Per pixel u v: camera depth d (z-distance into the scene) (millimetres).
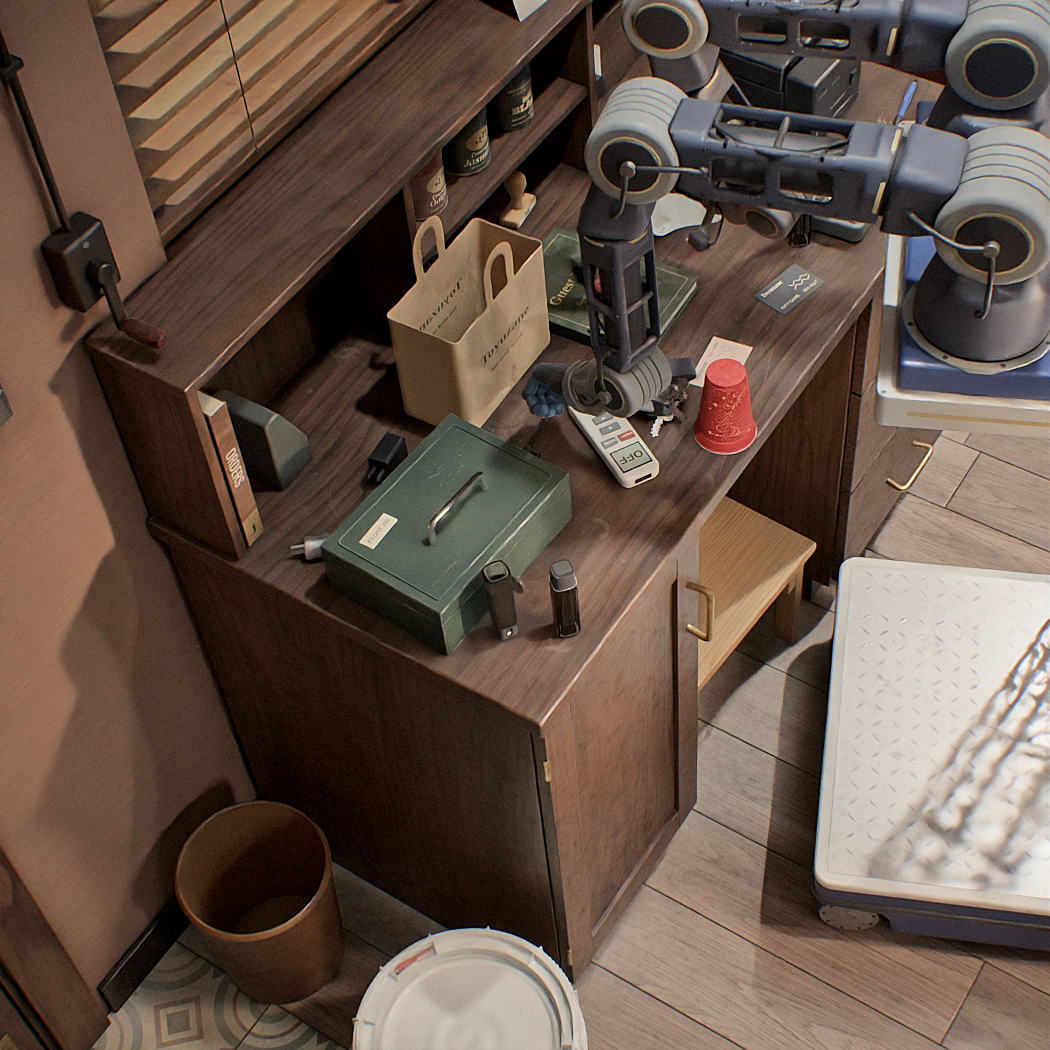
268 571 2191
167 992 2717
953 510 3197
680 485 2235
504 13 2338
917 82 2693
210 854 2631
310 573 2185
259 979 2604
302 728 2495
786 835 2817
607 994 2671
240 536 2183
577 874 2408
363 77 2313
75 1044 2622
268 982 2613
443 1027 2404
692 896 2762
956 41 1873
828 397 2686
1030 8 1858
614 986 2678
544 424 2301
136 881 2613
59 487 2090
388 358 2404
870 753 2689
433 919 2758
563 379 2118
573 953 2547
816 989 2656
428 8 2397
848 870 2571
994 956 2670
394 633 2122
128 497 2213
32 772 2278
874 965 2673
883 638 2816
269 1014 2685
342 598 2159
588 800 2344
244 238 2098
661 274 2440
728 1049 2607
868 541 3059
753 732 2937
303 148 2193
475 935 2454
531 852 2344
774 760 2902
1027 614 2827
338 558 2093
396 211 2215
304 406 2359
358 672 2246
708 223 2237
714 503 2236
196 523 2198
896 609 2849
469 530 2101
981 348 1810
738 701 2976
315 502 2255
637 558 2168
